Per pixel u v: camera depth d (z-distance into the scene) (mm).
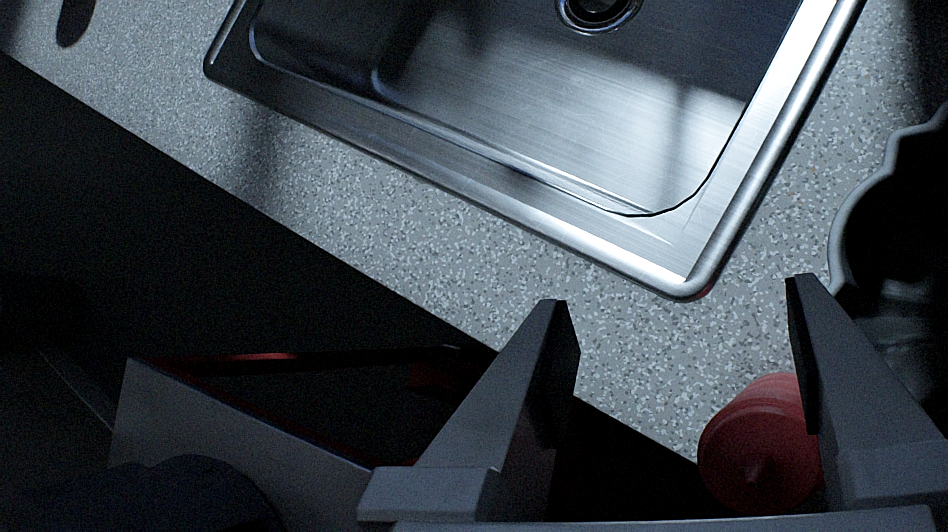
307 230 580
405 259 536
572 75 678
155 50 702
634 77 651
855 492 82
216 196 1885
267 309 1760
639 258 456
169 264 1941
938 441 84
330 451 635
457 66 736
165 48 695
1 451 1524
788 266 417
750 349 422
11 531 608
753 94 436
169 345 1908
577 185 654
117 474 707
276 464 656
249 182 616
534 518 121
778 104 427
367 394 1603
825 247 409
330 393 1648
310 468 638
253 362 920
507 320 494
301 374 1691
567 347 151
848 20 410
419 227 534
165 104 682
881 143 399
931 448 84
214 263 1860
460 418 124
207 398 704
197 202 1917
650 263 453
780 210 423
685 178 620
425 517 100
